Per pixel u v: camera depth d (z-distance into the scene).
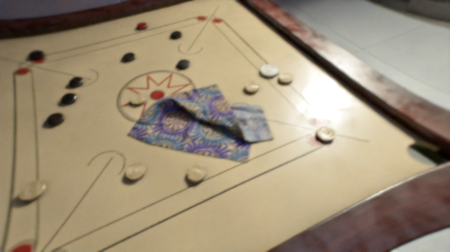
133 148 0.457
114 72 0.600
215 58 0.621
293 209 0.375
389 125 0.467
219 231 0.359
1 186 0.422
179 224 0.368
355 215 0.347
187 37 0.685
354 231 0.335
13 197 0.409
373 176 0.404
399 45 1.642
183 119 0.495
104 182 0.416
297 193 0.391
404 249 0.914
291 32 0.641
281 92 0.534
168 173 0.421
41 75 0.601
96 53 0.652
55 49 0.668
